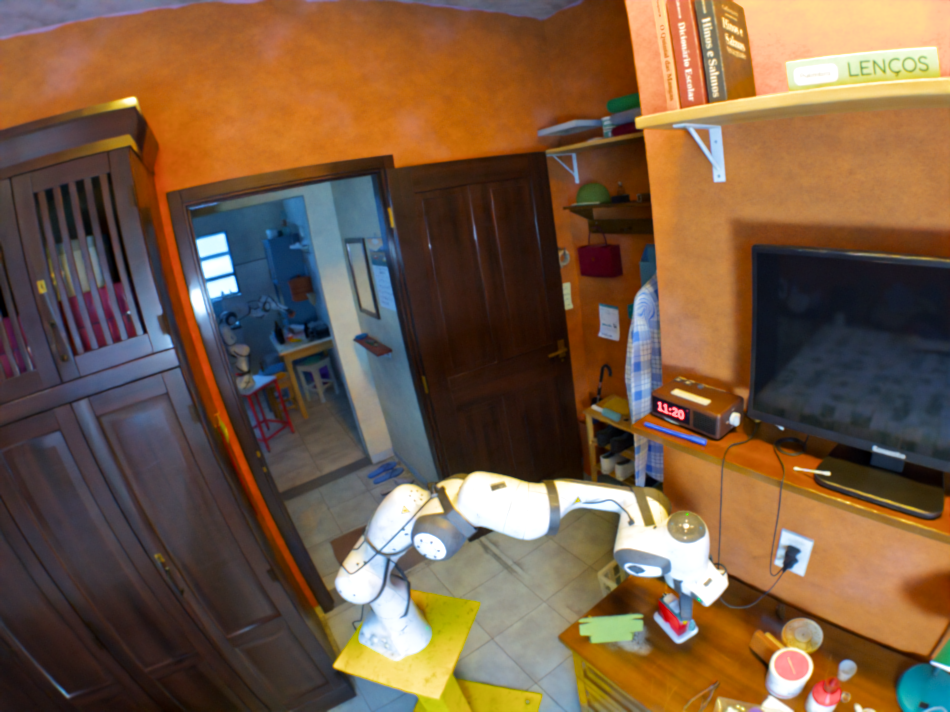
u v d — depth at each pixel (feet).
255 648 3.883
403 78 6.186
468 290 7.090
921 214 1.780
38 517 2.449
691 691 2.400
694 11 1.982
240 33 4.601
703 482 3.440
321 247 9.554
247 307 11.776
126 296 3.002
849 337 1.971
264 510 5.621
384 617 3.212
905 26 1.531
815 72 1.647
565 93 7.817
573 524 8.099
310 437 12.632
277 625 4.062
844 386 2.043
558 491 2.690
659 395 3.022
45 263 2.479
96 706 2.540
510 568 7.183
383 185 6.283
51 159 2.376
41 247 2.439
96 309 2.834
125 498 3.037
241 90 4.785
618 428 8.574
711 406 2.736
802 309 2.149
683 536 2.264
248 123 4.931
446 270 6.841
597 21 6.740
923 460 1.738
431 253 6.671
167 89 4.178
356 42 5.627
